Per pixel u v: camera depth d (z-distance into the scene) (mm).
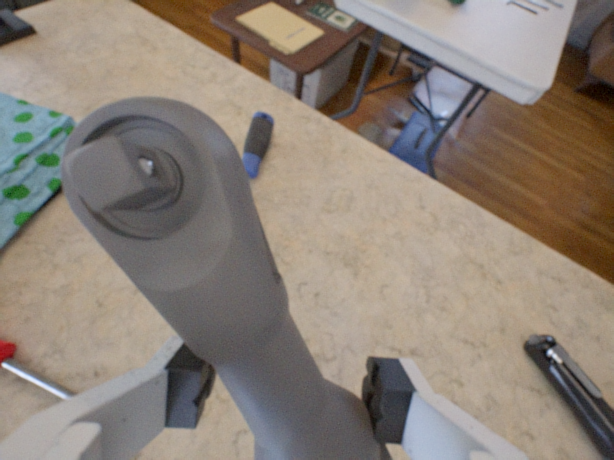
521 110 1898
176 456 215
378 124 1588
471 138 1665
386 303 302
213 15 1083
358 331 283
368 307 296
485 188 1484
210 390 82
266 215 329
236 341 60
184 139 59
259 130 349
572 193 1579
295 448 67
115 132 57
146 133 59
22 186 276
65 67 388
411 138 1307
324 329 278
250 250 62
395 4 694
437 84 1881
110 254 57
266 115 363
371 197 367
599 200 1589
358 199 362
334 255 319
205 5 1875
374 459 71
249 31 1071
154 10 1754
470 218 378
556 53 712
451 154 1568
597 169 1724
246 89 427
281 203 340
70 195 55
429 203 379
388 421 74
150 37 448
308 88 1430
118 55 417
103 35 432
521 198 1493
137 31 450
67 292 257
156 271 58
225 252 57
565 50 2471
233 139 376
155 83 402
